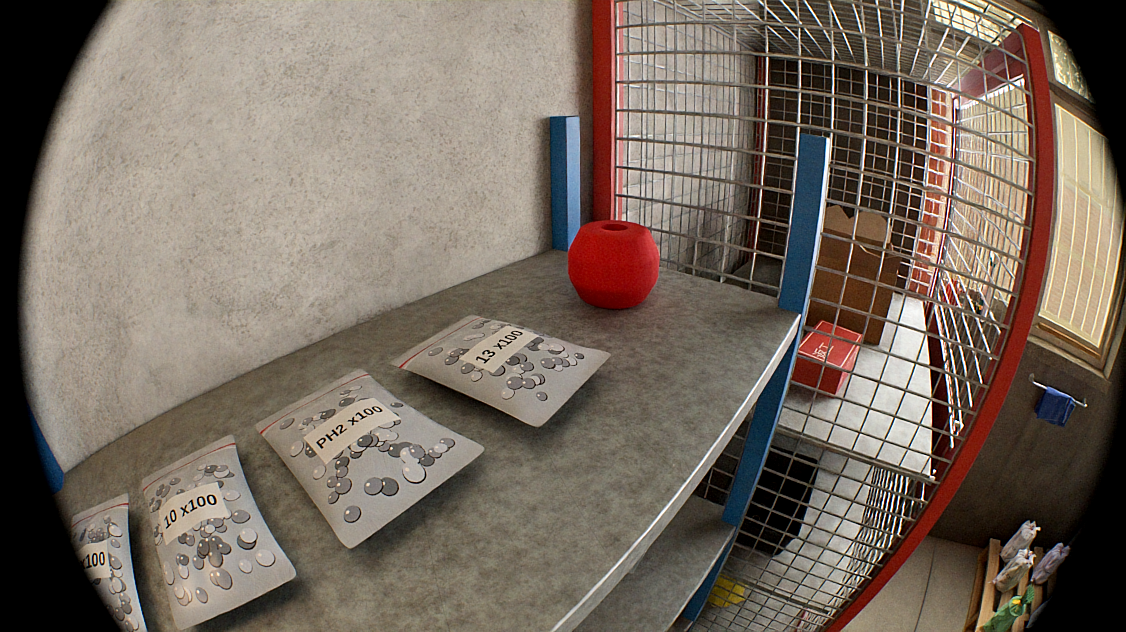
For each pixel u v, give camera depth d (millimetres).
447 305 542
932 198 1207
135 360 266
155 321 286
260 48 302
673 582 594
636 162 891
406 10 418
